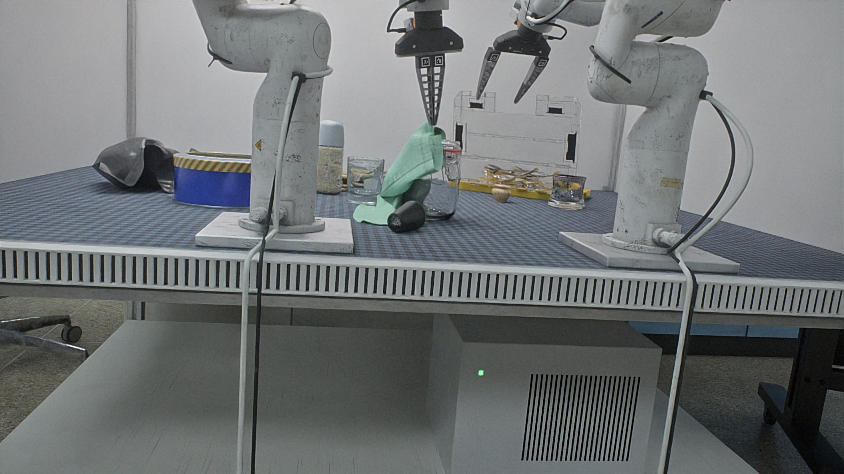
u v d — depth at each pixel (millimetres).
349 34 2039
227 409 1504
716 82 1667
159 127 2018
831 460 1718
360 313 2463
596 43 955
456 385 1236
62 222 920
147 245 818
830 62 1283
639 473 1300
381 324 2483
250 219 854
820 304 919
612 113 2197
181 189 1178
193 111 2022
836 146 1256
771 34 1464
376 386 1701
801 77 1362
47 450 1270
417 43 1128
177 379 1645
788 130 1392
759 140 1485
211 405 1517
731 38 1614
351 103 2080
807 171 1329
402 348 2003
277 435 1402
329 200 1396
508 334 1264
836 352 1986
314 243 852
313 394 1622
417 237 1031
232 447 1337
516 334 1268
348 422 1488
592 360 1240
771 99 1452
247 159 1192
